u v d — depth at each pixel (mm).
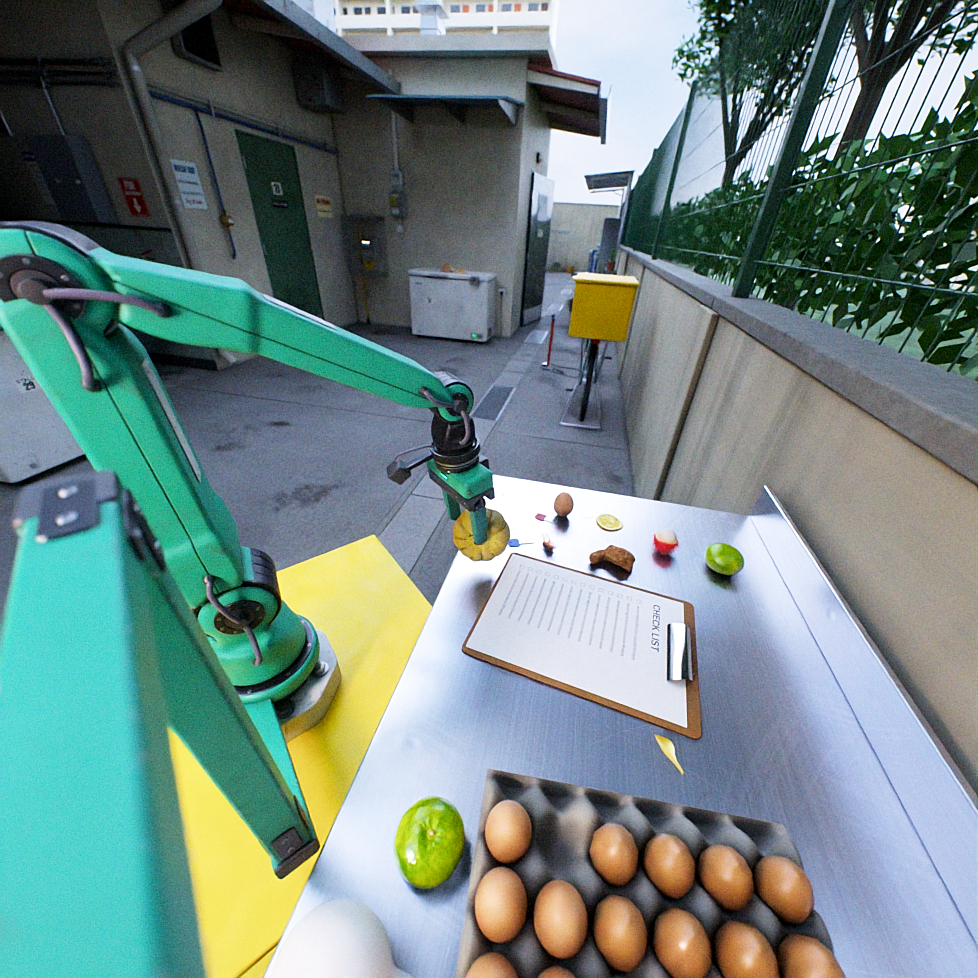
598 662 556
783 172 1281
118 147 3175
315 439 2932
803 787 444
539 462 2822
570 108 5470
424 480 2543
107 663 110
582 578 690
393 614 741
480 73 4587
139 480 345
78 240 283
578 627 603
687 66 11729
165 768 103
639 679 537
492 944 321
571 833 382
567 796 421
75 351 280
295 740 553
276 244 4567
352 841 385
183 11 2676
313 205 5039
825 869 386
